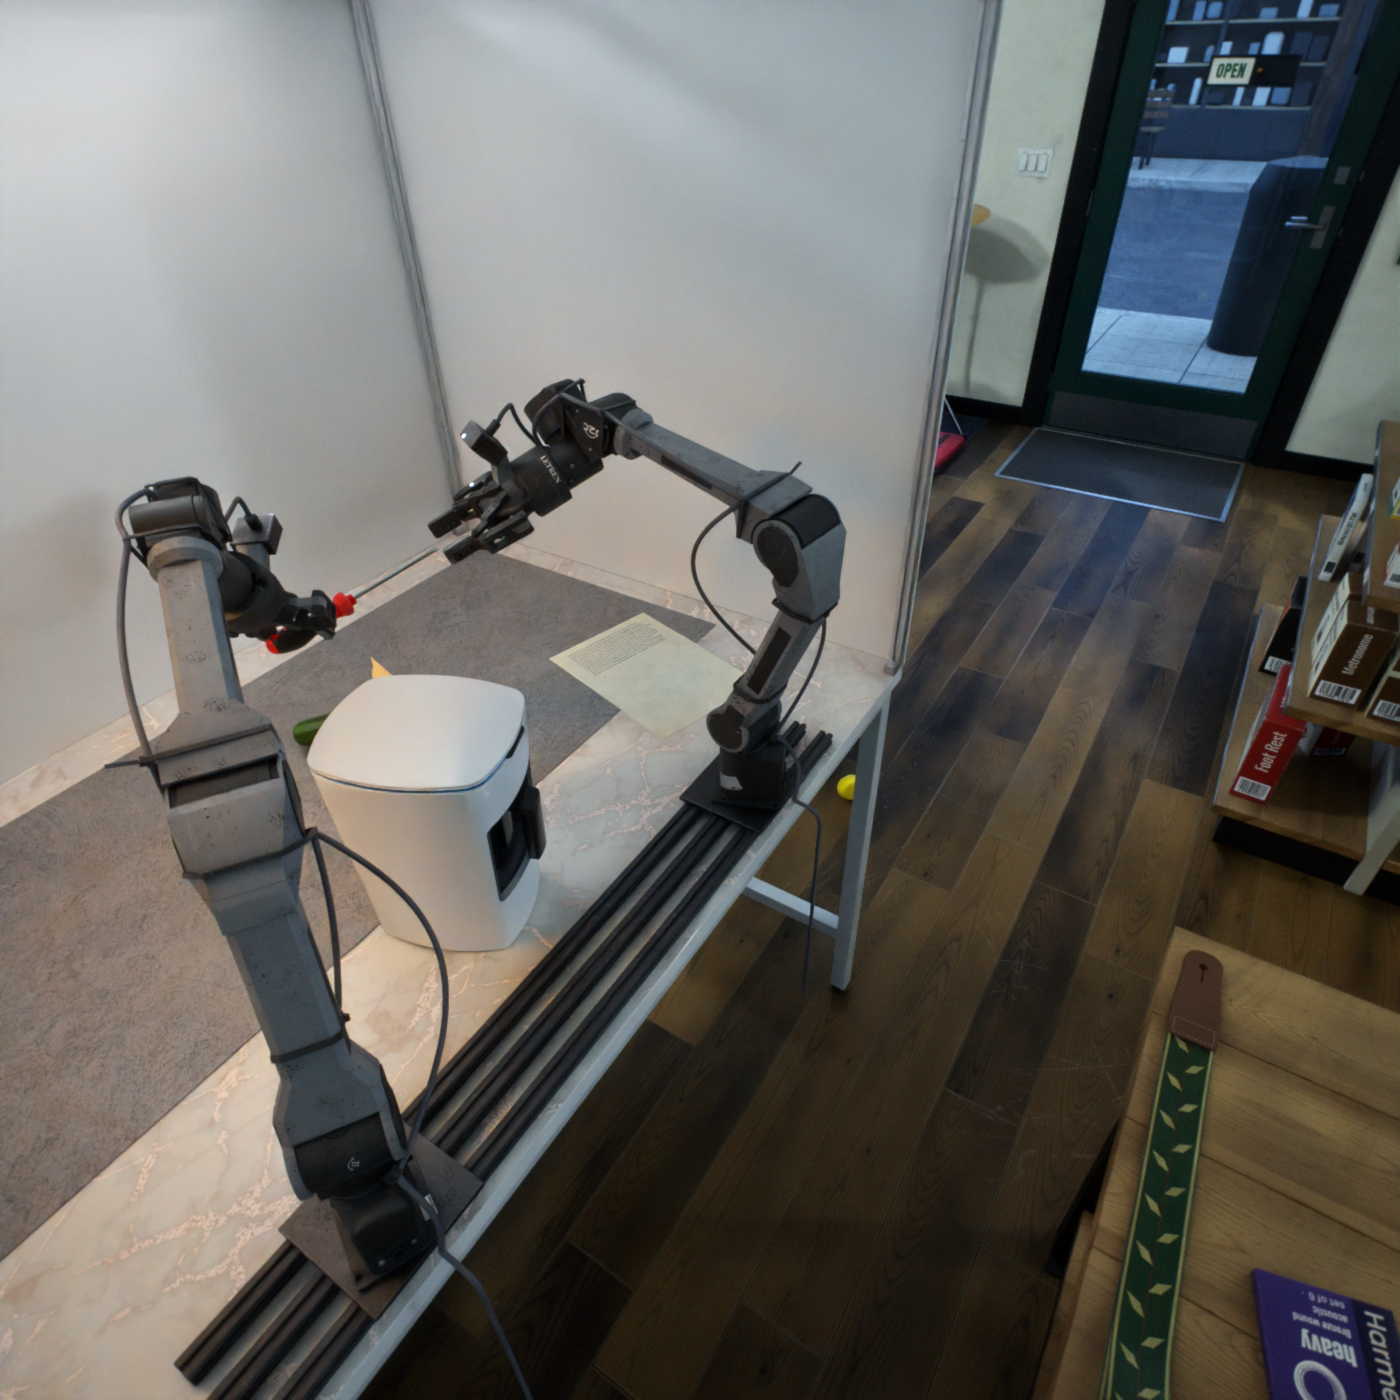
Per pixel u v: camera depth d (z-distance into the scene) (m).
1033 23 3.800
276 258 1.376
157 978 1.006
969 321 4.586
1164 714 2.745
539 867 1.127
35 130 1.078
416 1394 1.423
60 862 1.152
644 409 1.473
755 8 1.063
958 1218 1.610
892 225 1.107
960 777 2.542
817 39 1.044
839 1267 1.552
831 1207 1.631
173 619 0.709
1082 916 2.140
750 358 1.315
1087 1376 0.770
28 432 1.172
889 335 1.183
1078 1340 0.791
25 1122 0.875
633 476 1.565
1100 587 3.358
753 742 1.126
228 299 1.335
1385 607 1.810
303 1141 0.673
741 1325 1.487
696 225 1.251
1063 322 4.349
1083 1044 1.875
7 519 1.183
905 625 1.392
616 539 1.672
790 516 0.889
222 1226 0.796
